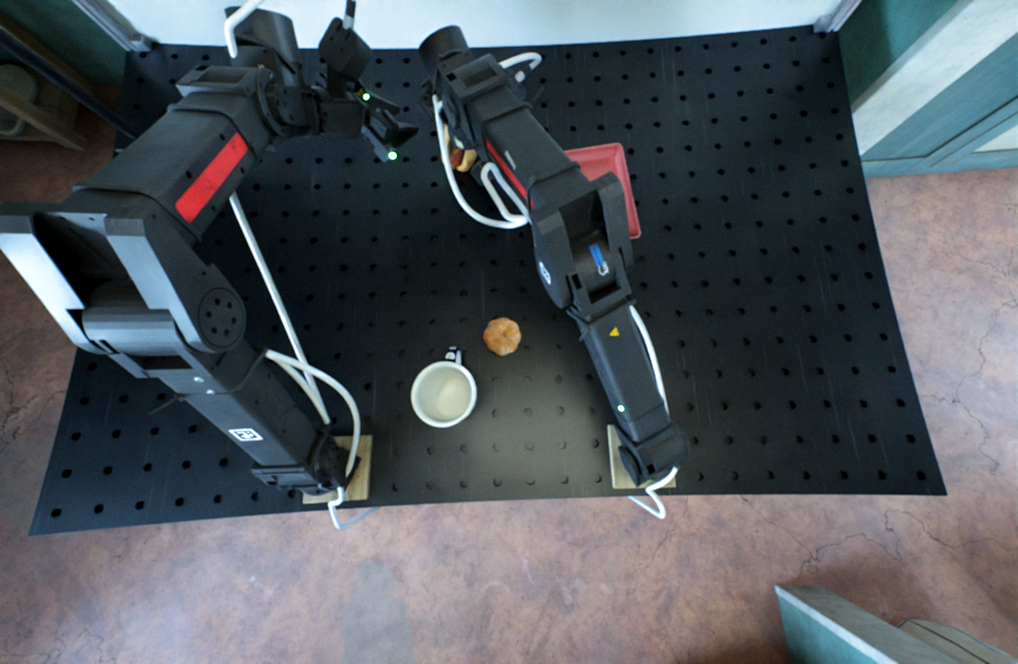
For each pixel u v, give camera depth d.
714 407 0.675
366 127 0.581
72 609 1.266
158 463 0.662
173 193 0.332
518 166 0.412
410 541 1.289
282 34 0.483
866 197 0.753
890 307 0.710
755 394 0.679
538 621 1.241
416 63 0.822
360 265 0.732
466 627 1.239
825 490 0.648
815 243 0.736
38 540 1.305
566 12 0.772
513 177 0.436
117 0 0.758
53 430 1.372
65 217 0.293
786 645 1.230
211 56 0.823
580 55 0.824
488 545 1.285
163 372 0.359
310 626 1.244
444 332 0.704
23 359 1.420
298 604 1.256
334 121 0.549
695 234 0.741
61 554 1.296
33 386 1.402
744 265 0.728
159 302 0.314
